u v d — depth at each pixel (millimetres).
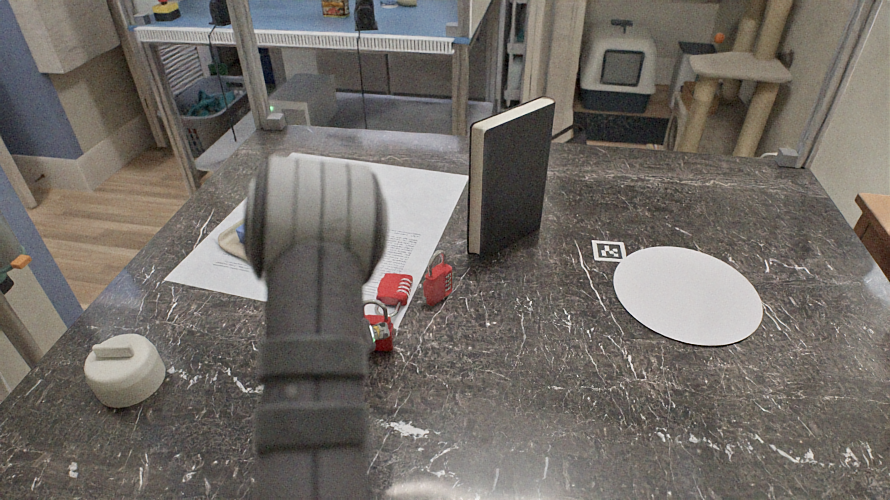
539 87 2629
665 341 673
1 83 2381
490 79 2844
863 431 565
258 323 703
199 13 2045
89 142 2662
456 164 1024
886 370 629
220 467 544
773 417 583
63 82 2460
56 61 2275
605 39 3157
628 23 3369
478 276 773
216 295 745
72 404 602
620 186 959
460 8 1693
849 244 824
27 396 610
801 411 588
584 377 631
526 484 529
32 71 2309
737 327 685
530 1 2201
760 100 2237
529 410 596
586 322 700
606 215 889
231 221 884
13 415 589
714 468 538
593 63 3202
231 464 546
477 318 708
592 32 3344
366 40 1787
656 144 3019
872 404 592
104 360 596
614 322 700
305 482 190
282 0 2170
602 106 3356
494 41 2705
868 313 705
